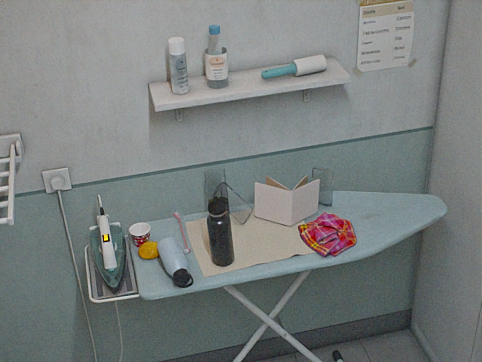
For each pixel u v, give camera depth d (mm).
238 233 2394
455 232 2610
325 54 2374
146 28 2183
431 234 2812
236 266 2253
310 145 2555
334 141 2570
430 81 2529
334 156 2605
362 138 2591
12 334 2697
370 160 2653
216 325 2920
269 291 2888
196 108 2369
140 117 2339
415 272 3028
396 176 2723
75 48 2165
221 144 2466
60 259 2565
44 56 2156
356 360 3062
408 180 2748
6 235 2459
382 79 2478
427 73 2508
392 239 2336
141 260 2301
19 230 2460
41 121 2265
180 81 2177
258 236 2373
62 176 2377
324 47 2359
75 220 2492
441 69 2513
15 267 2538
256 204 2429
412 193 2787
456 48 2383
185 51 2253
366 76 2456
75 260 2583
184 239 2371
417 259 2989
